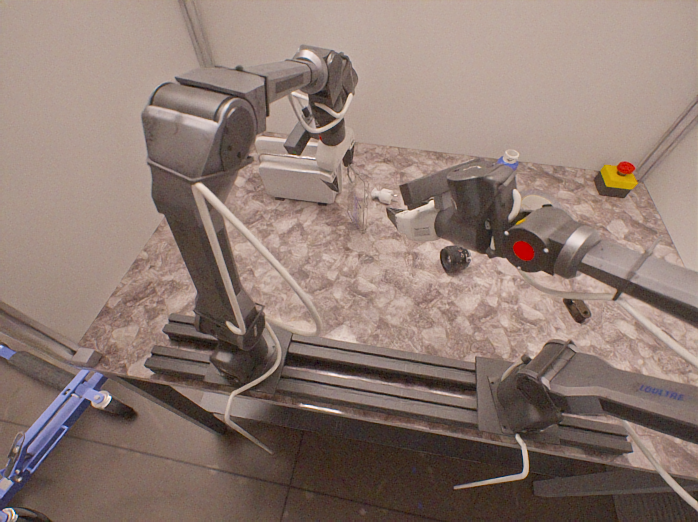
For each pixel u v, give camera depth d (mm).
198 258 377
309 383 590
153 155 317
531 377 445
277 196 891
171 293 727
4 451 1268
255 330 499
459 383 601
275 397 608
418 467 1267
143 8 695
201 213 318
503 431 537
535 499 1217
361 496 1211
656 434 586
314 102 566
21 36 488
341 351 625
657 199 911
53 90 543
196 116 302
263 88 340
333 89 531
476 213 396
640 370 651
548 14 723
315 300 725
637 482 780
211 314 464
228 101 306
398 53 831
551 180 968
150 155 318
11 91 486
